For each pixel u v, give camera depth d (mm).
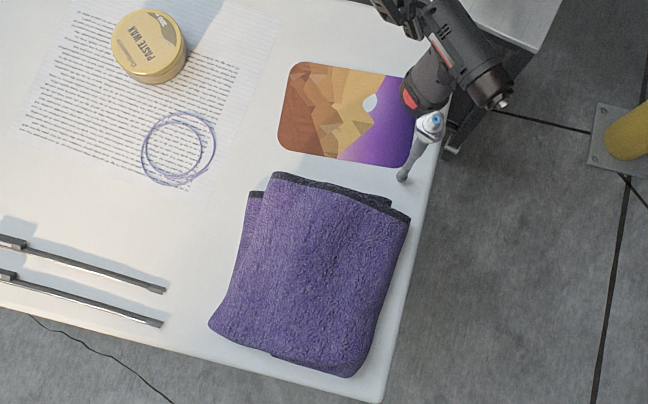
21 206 978
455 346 1662
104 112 1007
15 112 1007
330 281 888
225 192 984
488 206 1734
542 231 1721
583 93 1797
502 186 1744
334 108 1009
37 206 978
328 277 888
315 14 1041
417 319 1675
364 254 907
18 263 962
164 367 1649
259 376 1646
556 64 1813
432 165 995
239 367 939
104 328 945
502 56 1601
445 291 1689
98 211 977
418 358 1656
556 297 1688
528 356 1658
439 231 1720
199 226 974
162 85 1016
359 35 1035
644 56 1819
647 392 1643
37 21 1037
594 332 1671
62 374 1644
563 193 1742
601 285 1694
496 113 1784
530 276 1698
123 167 990
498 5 1070
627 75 1808
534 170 1754
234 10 1042
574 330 1672
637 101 1793
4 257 963
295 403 1633
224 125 1004
